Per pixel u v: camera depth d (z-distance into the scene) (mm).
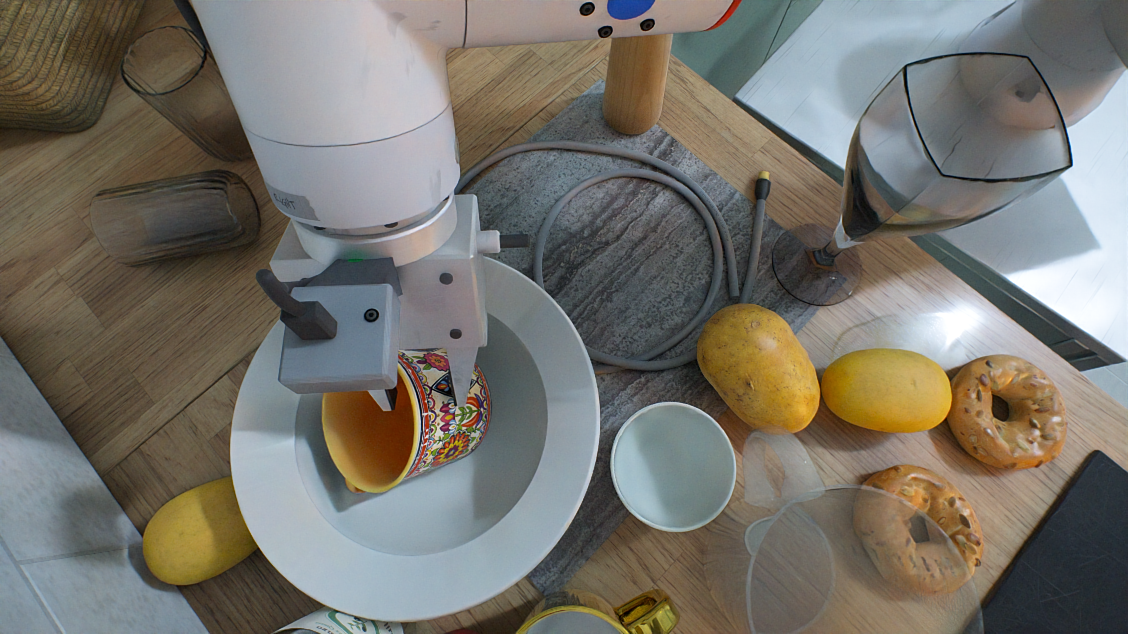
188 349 456
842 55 611
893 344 450
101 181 503
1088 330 517
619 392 440
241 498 338
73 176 504
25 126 510
